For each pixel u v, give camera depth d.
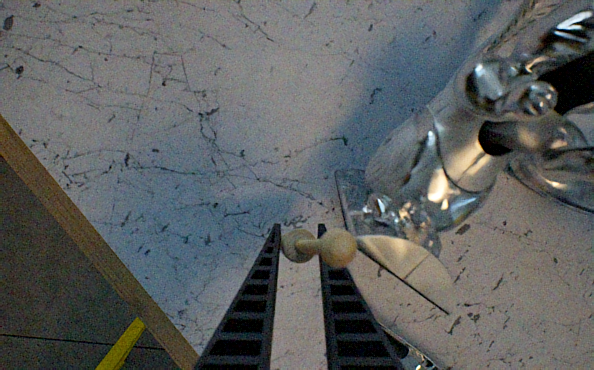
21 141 0.213
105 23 0.207
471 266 0.253
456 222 0.147
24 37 0.203
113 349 0.661
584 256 0.261
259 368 0.100
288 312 0.243
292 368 0.249
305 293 0.242
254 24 0.215
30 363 1.075
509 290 0.258
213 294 0.236
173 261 0.230
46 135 0.212
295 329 0.245
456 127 0.141
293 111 0.225
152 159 0.220
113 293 1.072
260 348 0.107
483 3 0.228
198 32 0.213
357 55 0.224
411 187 0.143
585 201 0.234
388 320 0.252
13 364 1.070
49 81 0.208
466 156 0.139
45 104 0.209
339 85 0.226
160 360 1.116
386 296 0.249
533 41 0.118
